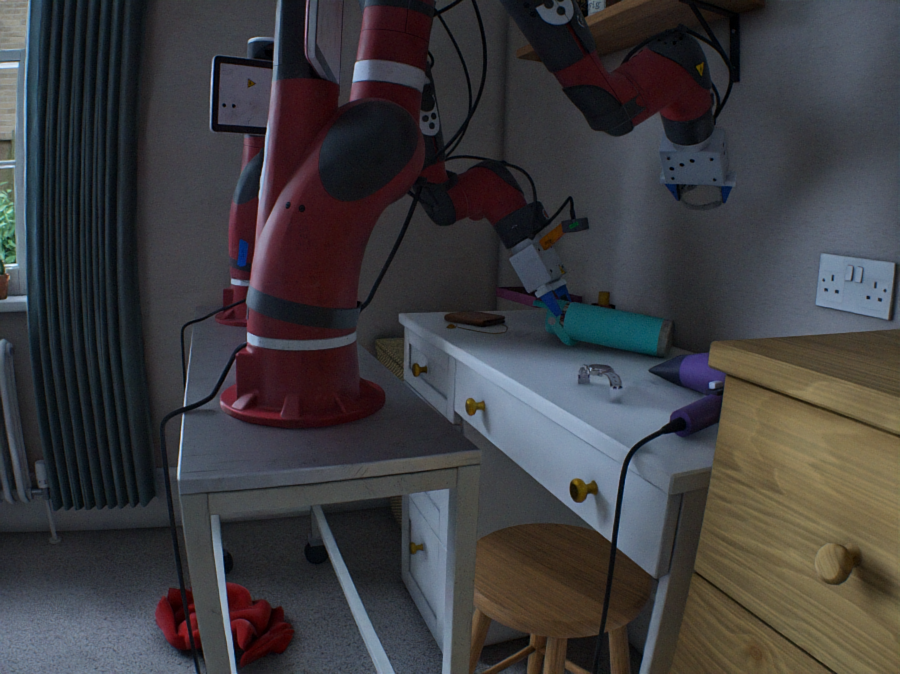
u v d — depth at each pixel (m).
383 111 0.691
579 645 1.393
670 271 1.292
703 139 0.904
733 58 1.058
